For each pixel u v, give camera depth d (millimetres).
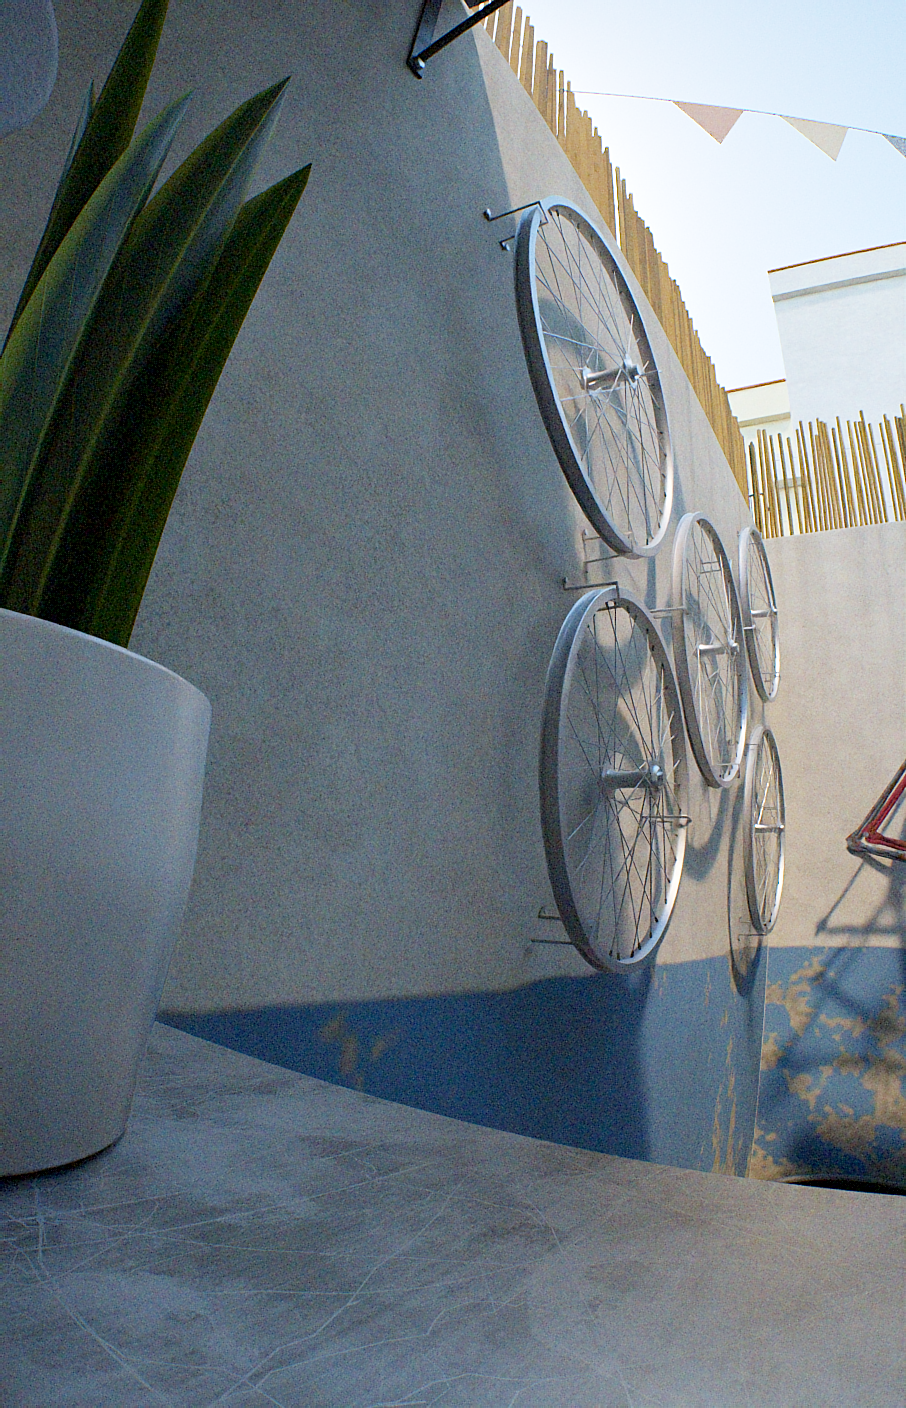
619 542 1014
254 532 526
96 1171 160
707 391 2233
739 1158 1901
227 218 241
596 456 1143
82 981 158
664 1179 198
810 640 2407
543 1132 853
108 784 165
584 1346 108
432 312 752
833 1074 2014
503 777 817
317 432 588
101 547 227
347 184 631
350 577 617
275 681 538
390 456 674
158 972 191
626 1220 167
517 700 856
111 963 166
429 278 751
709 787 1613
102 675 165
